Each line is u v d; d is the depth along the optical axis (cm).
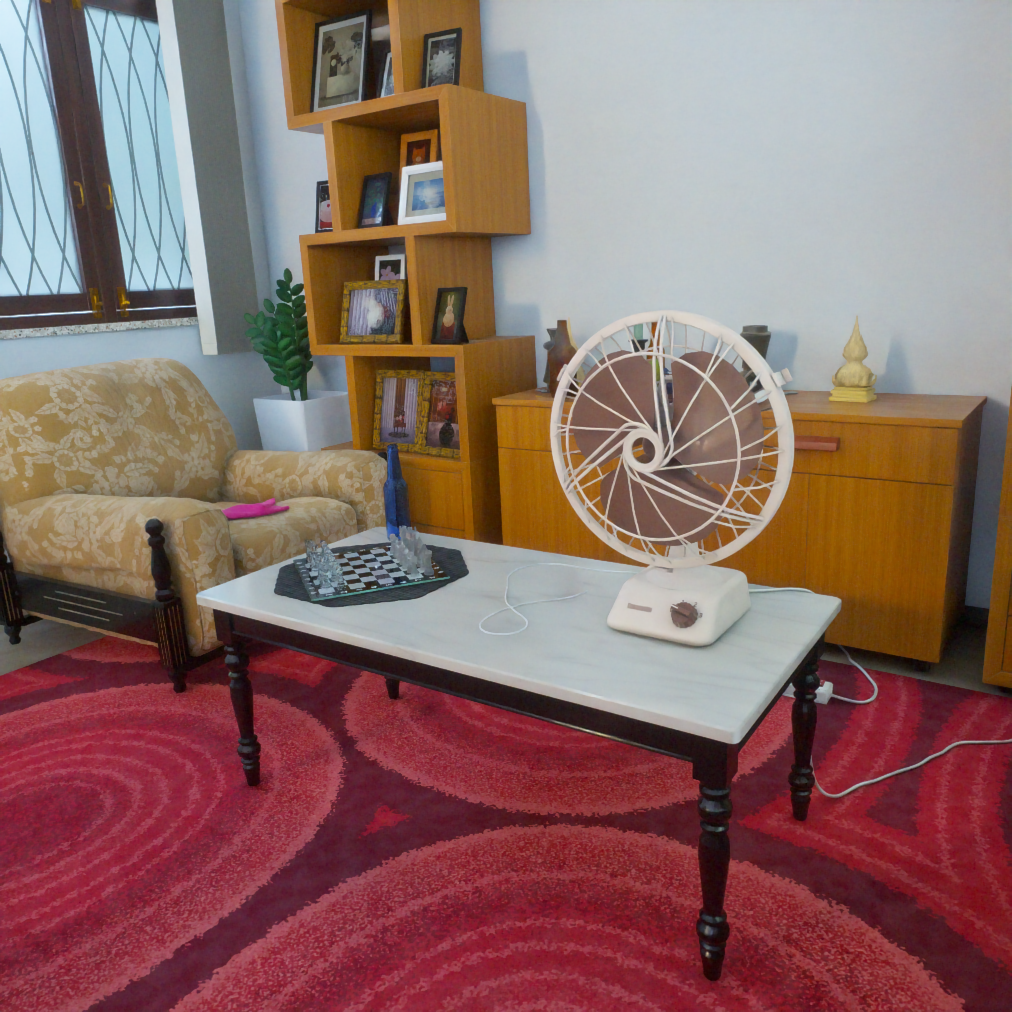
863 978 129.3
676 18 260.6
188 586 228.8
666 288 282.3
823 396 247.4
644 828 166.9
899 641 221.9
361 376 314.6
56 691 237.9
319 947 140.5
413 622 155.8
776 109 250.4
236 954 139.9
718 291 272.7
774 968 132.0
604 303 296.4
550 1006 127.0
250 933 144.3
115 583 245.0
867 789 175.9
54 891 156.9
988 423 238.0
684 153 268.7
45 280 314.5
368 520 286.0
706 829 123.3
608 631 147.7
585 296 299.9
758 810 170.7
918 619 217.9
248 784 187.4
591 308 299.7
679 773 184.7
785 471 126.5
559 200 297.1
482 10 297.0
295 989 132.3
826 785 177.9
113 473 274.4
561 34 282.7
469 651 142.3
